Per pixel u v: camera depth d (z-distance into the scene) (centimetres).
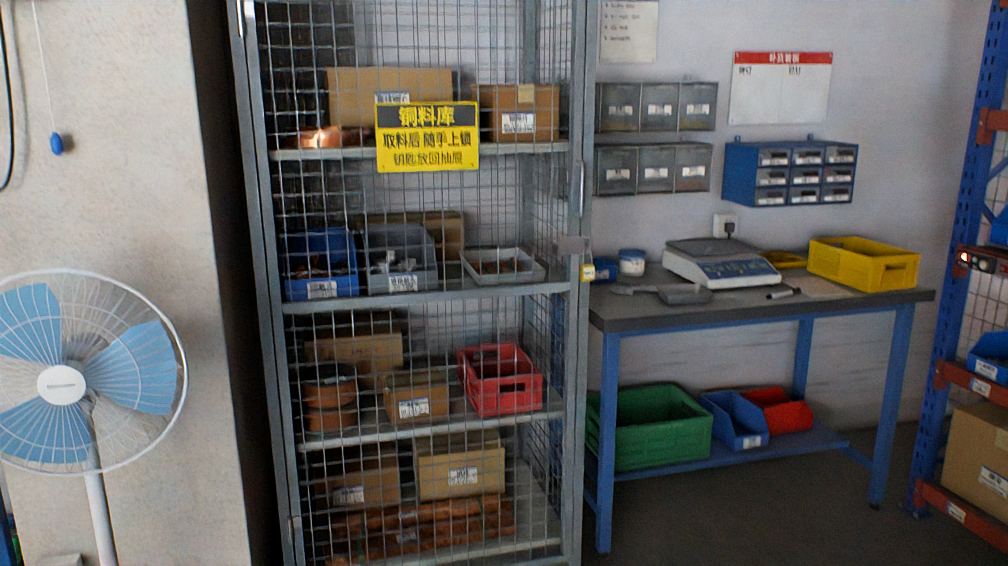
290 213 237.6
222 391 171.3
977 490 242.4
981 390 232.4
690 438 258.8
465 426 209.0
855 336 313.0
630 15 249.1
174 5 147.6
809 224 291.5
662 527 256.1
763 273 242.3
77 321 158.8
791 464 297.6
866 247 258.8
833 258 249.6
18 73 143.7
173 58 150.1
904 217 302.8
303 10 222.5
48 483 166.5
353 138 186.8
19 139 146.8
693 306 223.3
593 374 283.9
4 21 140.8
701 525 257.2
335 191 235.9
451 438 256.9
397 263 225.4
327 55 227.7
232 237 199.5
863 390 322.4
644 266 271.1
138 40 147.6
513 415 216.3
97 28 145.1
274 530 255.1
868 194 295.0
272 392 190.5
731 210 280.4
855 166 264.8
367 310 253.2
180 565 180.3
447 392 204.7
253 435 214.4
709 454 262.1
